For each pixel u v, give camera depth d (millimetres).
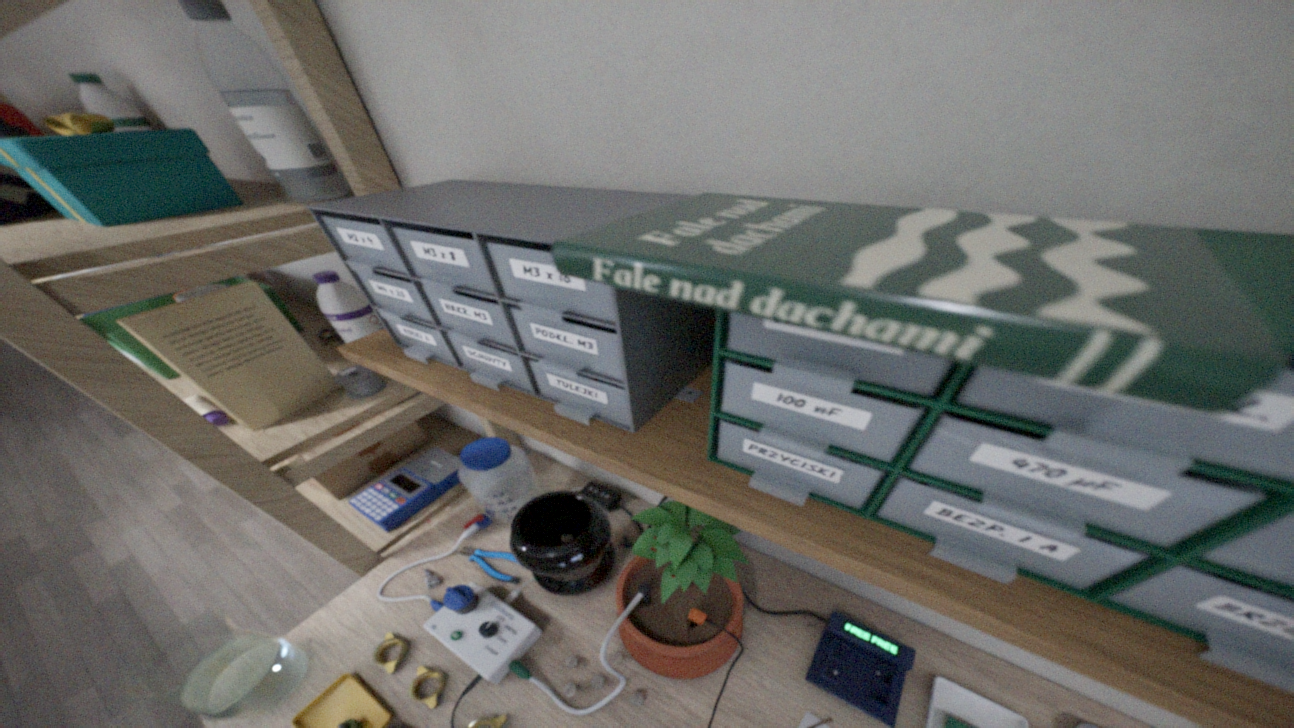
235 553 1642
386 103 463
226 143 705
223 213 499
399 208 344
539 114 376
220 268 439
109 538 1727
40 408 2548
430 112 439
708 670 552
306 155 499
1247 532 160
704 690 545
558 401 382
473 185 427
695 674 549
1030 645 213
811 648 581
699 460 317
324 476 834
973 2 210
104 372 399
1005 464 195
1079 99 214
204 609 1460
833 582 656
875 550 250
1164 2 184
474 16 346
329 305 703
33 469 2096
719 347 235
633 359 296
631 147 352
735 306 149
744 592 631
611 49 310
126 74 724
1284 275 162
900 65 239
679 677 547
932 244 157
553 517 652
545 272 271
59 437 2303
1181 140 206
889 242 161
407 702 548
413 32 386
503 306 320
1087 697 526
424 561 713
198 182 504
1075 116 218
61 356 374
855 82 253
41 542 1725
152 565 1614
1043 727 500
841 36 243
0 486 2007
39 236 437
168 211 492
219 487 1940
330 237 395
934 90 238
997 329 108
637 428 346
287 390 639
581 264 179
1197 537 176
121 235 425
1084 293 116
